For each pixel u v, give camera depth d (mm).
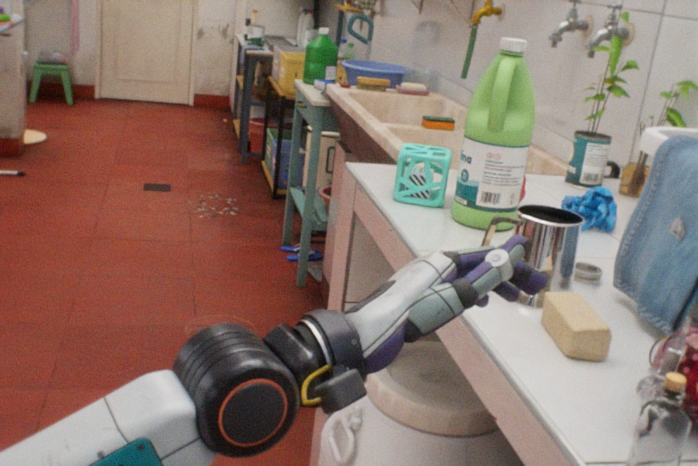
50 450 488
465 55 3001
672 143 1011
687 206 948
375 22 4358
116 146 5361
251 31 5314
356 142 2784
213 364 514
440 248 1197
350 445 1420
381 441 1392
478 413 1360
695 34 1576
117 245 3636
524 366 856
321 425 1756
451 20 3169
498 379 857
